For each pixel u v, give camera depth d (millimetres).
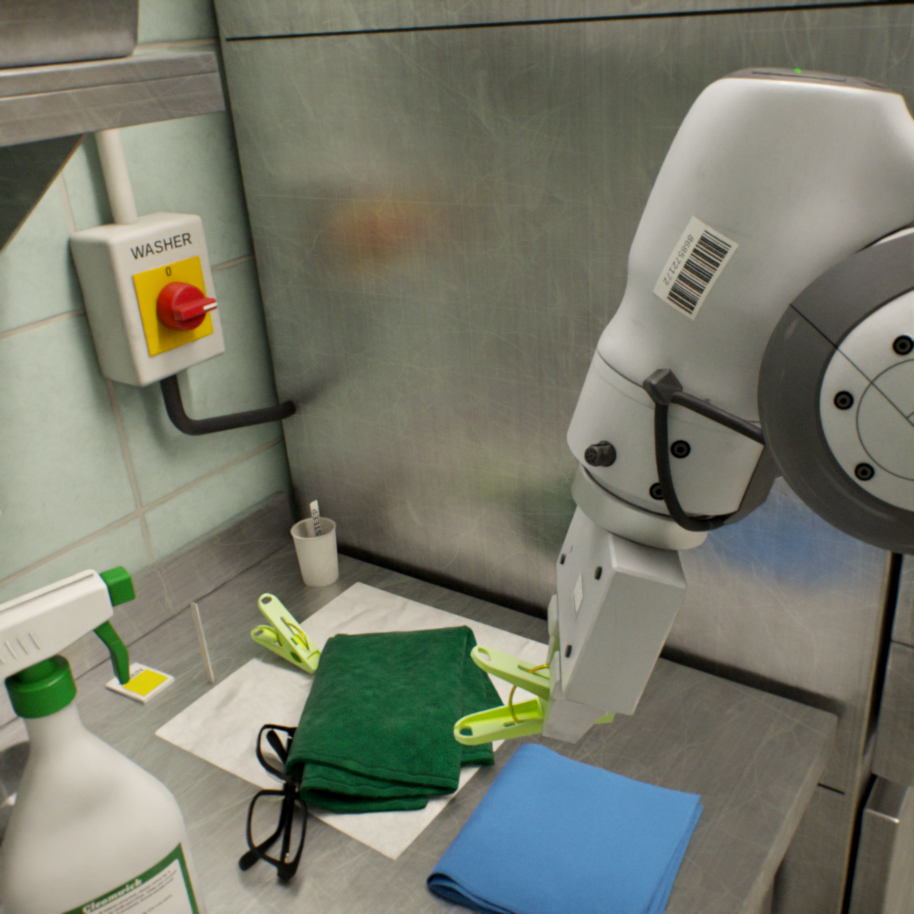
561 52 704
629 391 400
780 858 688
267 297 983
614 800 703
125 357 825
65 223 806
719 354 383
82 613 512
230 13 865
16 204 693
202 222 923
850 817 825
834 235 363
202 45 886
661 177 389
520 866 654
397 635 857
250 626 944
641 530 426
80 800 537
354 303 918
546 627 912
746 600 798
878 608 734
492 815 686
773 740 756
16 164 674
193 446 967
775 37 618
